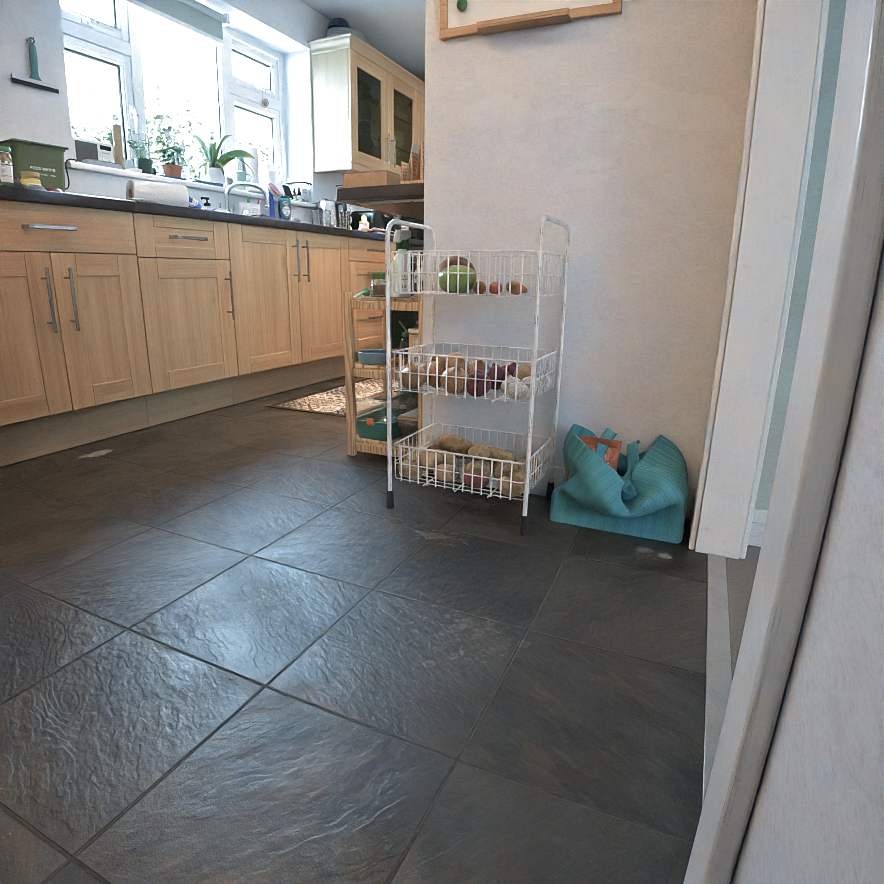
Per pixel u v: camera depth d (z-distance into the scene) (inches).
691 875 12.81
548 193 58.14
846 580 7.26
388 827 25.46
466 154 60.61
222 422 97.44
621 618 42.25
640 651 38.40
